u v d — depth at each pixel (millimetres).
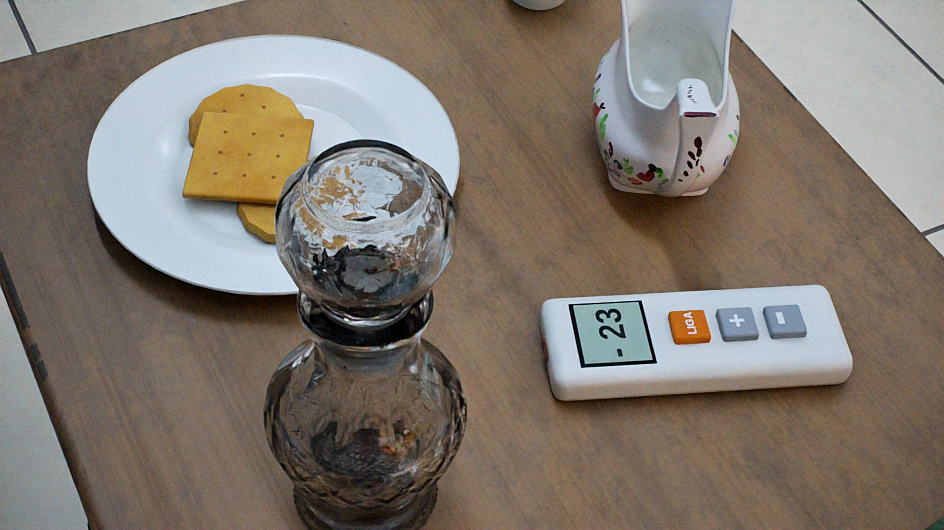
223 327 656
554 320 648
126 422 619
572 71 789
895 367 665
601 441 627
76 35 1437
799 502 613
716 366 636
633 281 690
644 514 604
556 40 806
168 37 787
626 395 638
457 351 655
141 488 598
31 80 758
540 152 745
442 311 670
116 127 718
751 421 639
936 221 1337
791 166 750
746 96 784
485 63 789
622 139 695
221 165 702
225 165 702
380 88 750
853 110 1433
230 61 757
